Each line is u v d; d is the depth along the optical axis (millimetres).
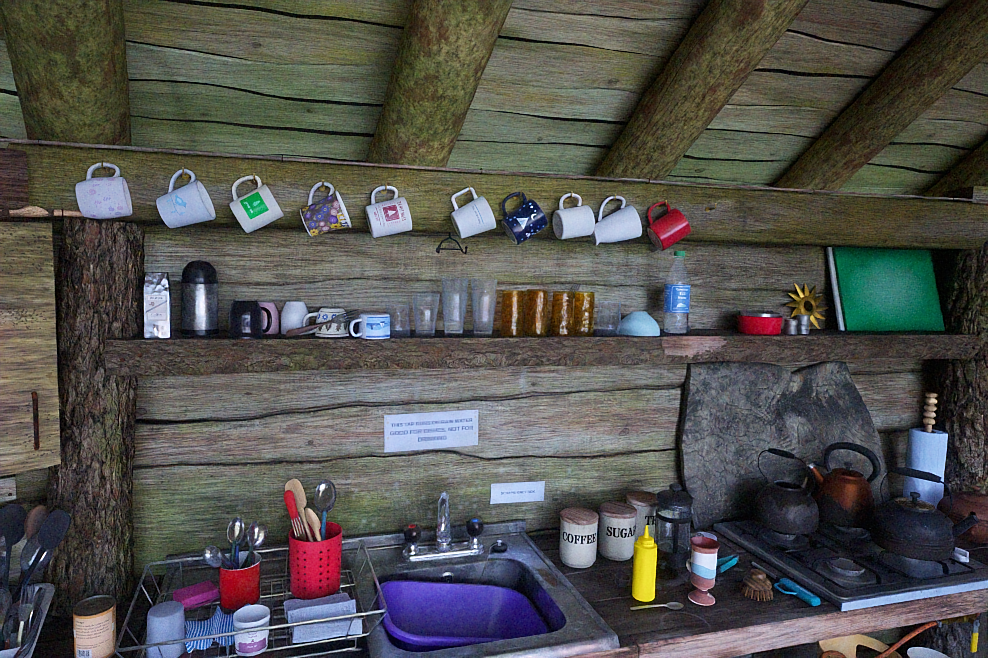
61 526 1314
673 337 1885
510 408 1982
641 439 2129
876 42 1775
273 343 1547
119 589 1560
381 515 1892
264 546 1766
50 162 1386
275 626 1290
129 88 1558
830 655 2136
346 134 1818
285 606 1463
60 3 1113
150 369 1485
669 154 1808
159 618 1264
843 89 1939
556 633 1453
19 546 1577
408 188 1617
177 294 1674
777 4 1377
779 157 2221
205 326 1554
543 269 1963
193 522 1738
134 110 1623
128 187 1434
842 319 2216
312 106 1696
